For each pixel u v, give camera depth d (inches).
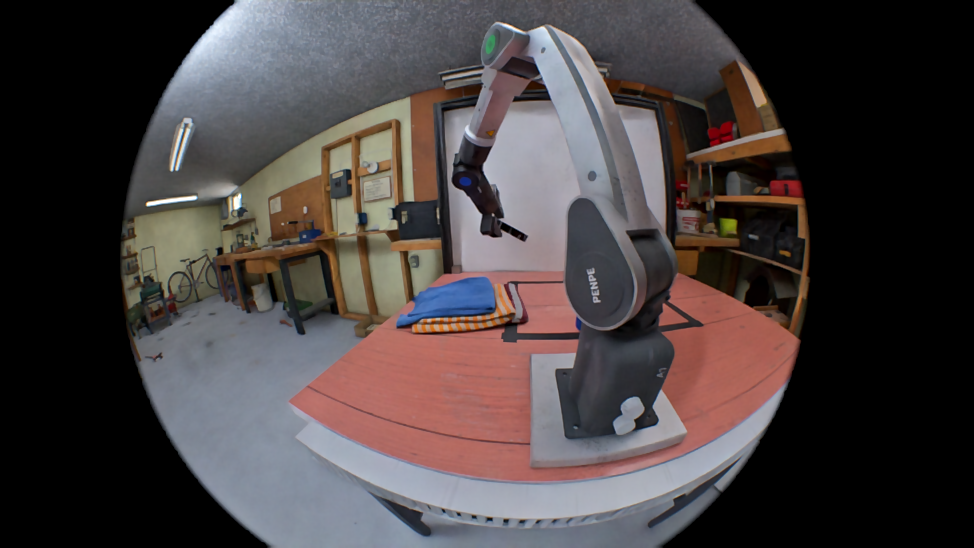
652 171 20.92
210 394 24.07
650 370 3.85
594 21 22.99
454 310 14.47
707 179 41.61
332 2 15.72
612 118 4.78
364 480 4.07
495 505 3.44
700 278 49.16
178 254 72.44
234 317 73.66
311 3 13.58
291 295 62.99
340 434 5.66
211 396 23.69
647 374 3.89
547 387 7.29
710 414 3.31
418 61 42.52
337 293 80.90
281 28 15.77
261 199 90.41
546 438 5.00
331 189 71.49
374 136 66.76
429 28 30.39
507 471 4.48
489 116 11.19
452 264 29.33
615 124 4.80
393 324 15.04
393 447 5.42
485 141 12.75
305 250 69.60
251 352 48.94
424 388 8.58
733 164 30.17
